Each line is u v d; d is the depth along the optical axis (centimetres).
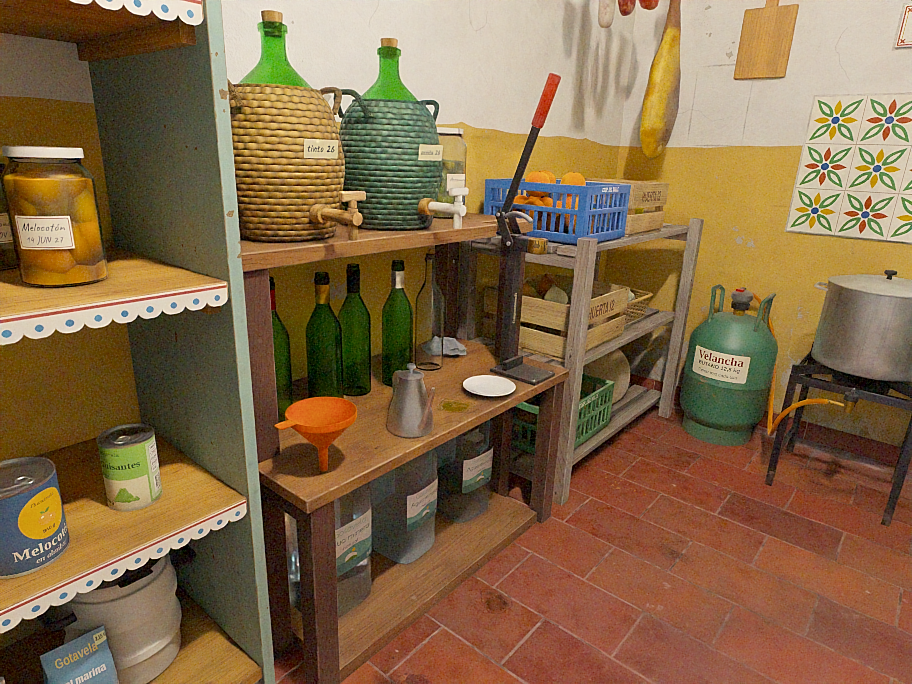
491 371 151.7
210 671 102.5
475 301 192.7
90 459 101.8
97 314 69.6
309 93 99.0
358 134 116.1
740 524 170.3
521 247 140.9
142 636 96.5
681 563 152.7
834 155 197.5
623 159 245.8
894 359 164.9
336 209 99.3
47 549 75.9
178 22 71.5
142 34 77.8
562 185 157.1
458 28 157.9
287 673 116.7
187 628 111.3
